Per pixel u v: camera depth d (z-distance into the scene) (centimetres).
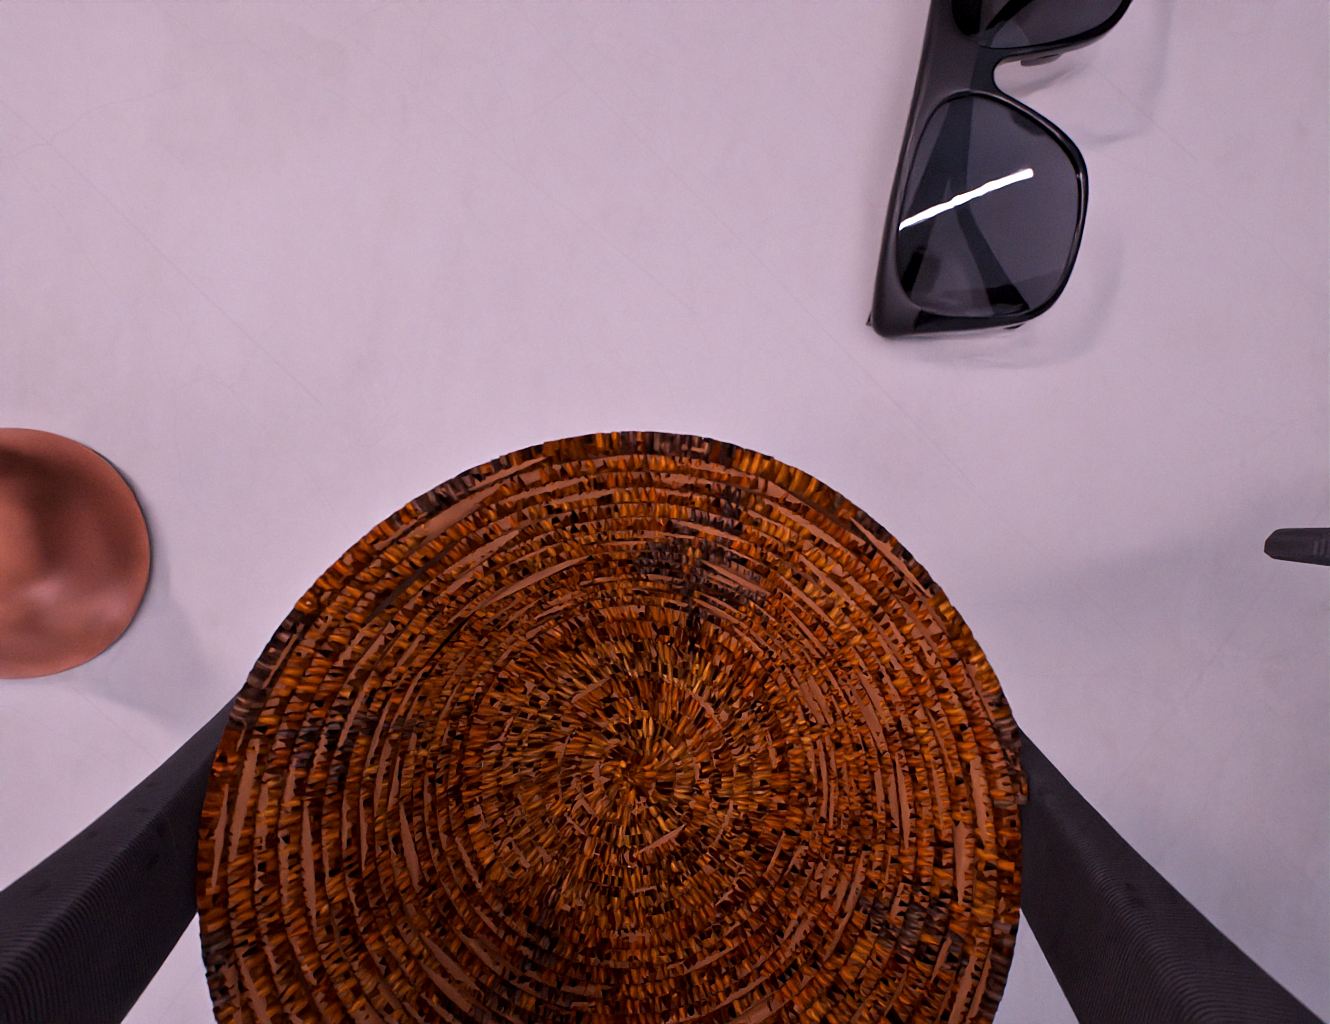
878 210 26.3
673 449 9.5
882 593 9.9
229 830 8.8
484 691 12.8
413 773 11.6
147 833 7.9
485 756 12.7
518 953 12.0
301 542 25.7
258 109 25.1
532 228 25.7
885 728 10.8
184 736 25.7
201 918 8.5
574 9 25.5
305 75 25.1
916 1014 9.6
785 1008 10.8
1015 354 26.8
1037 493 27.0
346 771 10.2
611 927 12.6
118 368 25.1
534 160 25.6
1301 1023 6.6
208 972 8.6
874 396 26.6
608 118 25.7
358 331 25.5
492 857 12.6
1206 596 27.5
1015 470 26.9
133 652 25.5
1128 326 27.0
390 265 25.5
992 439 26.9
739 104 25.9
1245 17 26.8
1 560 21.8
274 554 25.6
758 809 12.9
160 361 25.2
